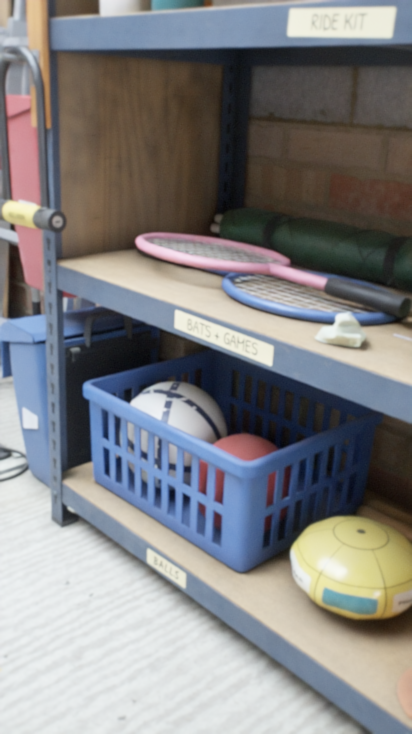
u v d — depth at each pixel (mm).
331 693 1002
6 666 1119
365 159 1331
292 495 1211
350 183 1364
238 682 1107
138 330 1582
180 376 1542
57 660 1134
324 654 1024
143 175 1424
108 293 1201
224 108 1506
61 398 1430
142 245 1240
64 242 1348
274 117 1464
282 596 1138
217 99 1495
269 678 1117
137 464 1316
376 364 869
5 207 1267
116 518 1324
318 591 1055
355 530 1106
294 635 1057
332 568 1054
